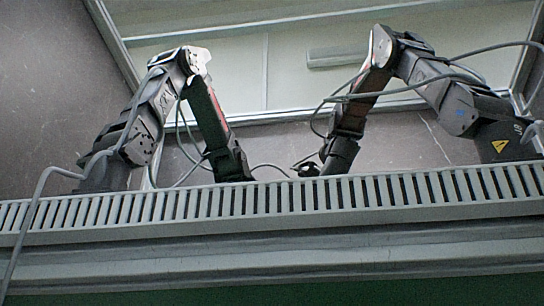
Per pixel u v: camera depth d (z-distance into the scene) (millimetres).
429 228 466
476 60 2194
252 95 2289
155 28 2671
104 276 495
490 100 577
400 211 443
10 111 1044
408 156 1650
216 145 974
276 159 1738
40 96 1161
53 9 1250
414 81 726
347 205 451
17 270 515
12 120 1048
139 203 495
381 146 1696
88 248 518
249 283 504
